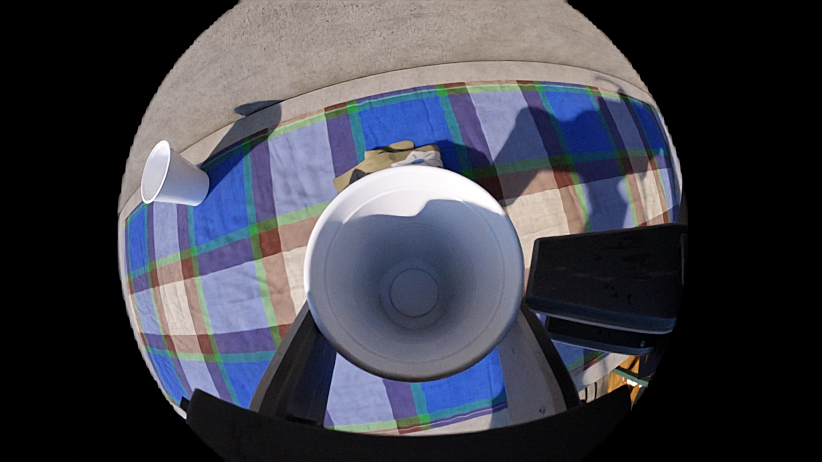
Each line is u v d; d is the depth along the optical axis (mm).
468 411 264
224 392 264
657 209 282
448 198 100
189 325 271
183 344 268
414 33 239
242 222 281
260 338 271
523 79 296
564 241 68
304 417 59
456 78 295
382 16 203
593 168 286
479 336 84
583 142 288
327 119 290
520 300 79
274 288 275
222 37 145
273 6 141
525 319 78
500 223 89
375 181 94
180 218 282
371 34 228
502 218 87
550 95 293
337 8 176
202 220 282
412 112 290
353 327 94
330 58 252
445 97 292
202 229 281
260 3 126
